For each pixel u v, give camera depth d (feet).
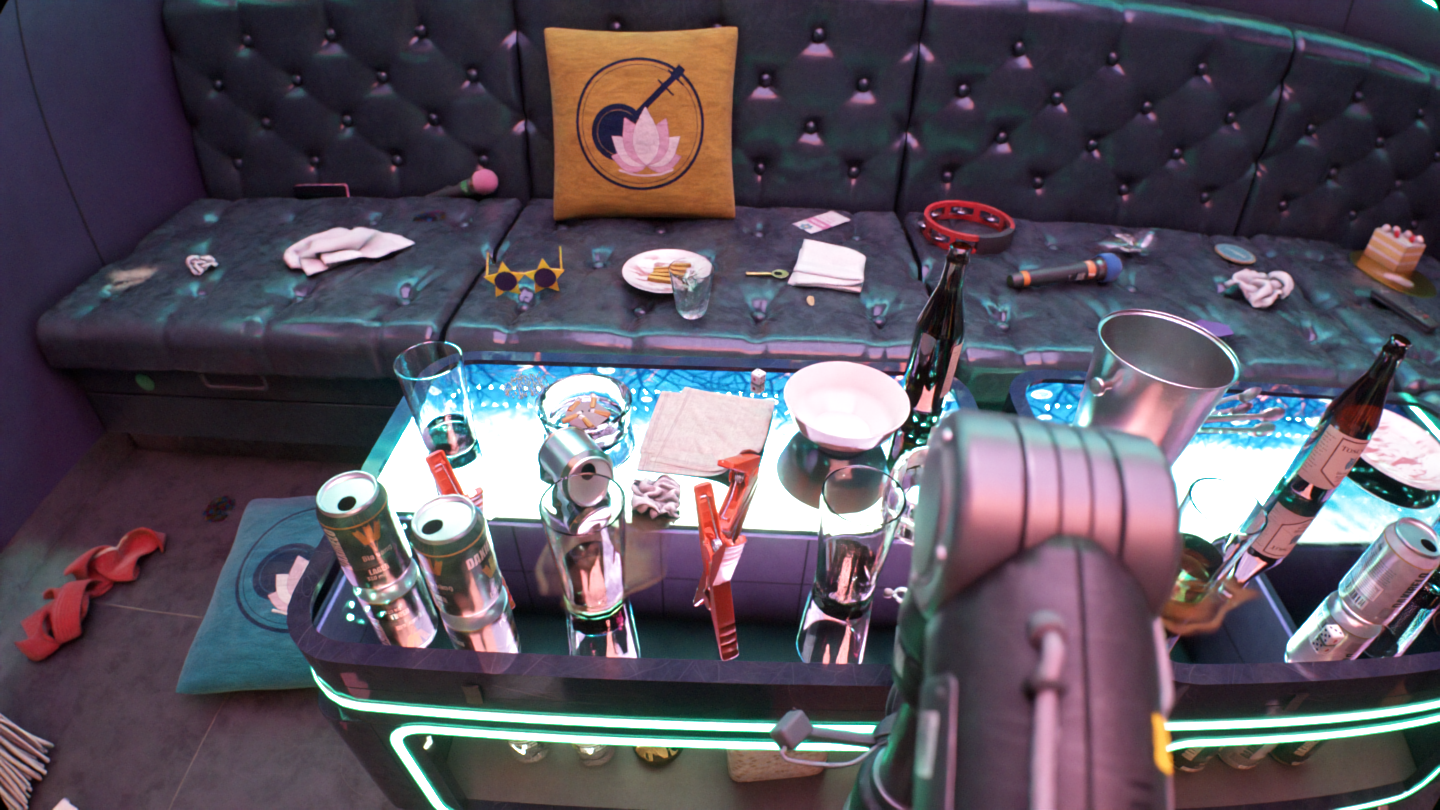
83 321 4.062
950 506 0.842
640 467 2.688
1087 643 0.717
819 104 5.199
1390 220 5.380
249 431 4.708
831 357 3.959
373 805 3.211
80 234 4.438
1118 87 5.005
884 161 5.410
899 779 1.304
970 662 0.762
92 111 4.400
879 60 5.005
